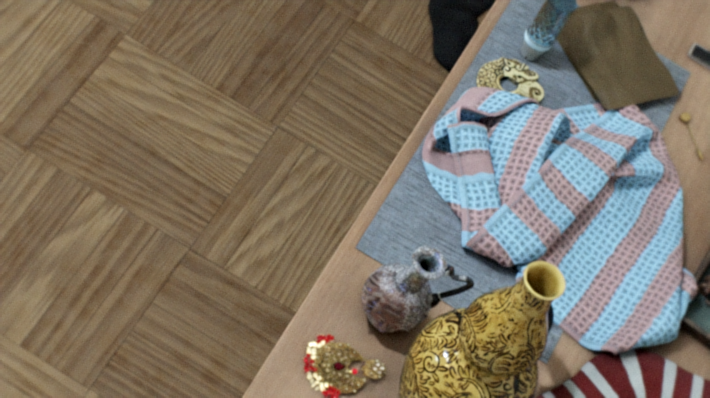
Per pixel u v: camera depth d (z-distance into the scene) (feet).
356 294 5.198
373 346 5.113
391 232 5.366
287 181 8.976
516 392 4.697
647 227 5.654
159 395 8.044
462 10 10.031
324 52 9.557
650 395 5.289
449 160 5.578
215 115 9.072
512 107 5.668
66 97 8.835
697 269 5.641
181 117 8.994
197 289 8.434
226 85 9.208
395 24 9.845
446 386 4.667
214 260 8.560
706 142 6.023
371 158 9.238
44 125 8.695
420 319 5.041
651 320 5.385
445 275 4.907
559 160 5.576
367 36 9.725
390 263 5.071
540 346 4.563
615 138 5.781
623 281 5.498
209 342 8.287
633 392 5.276
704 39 6.317
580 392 5.219
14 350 7.940
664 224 5.689
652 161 5.782
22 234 8.300
